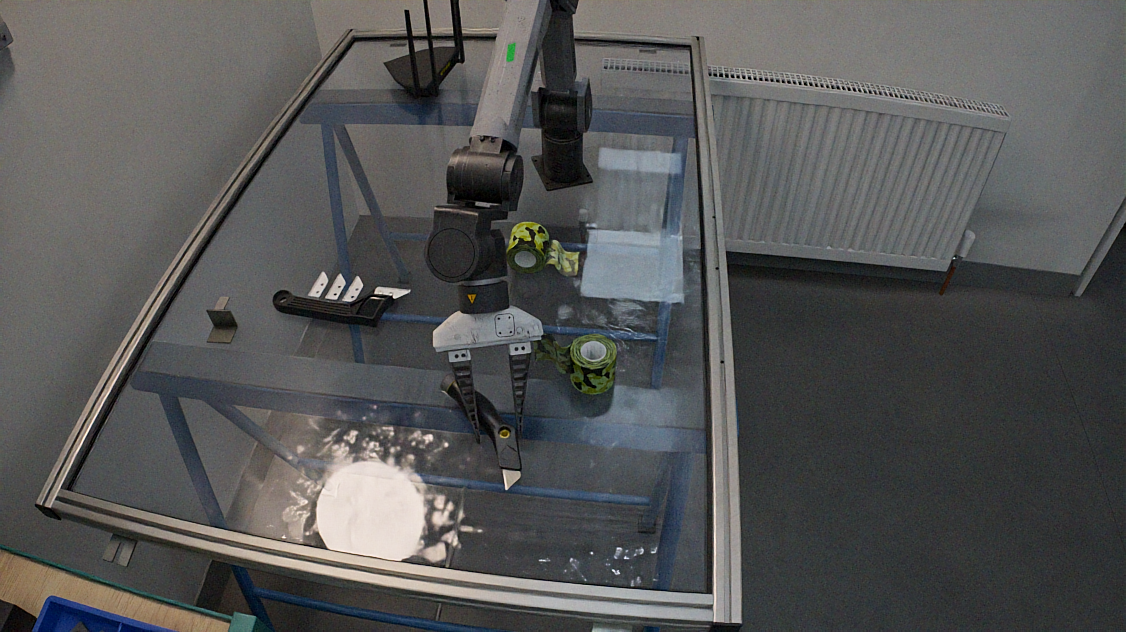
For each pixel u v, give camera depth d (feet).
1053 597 4.450
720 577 2.217
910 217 5.939
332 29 5.565
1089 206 5.828
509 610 2.217
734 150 5.706
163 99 3.664
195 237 3.465
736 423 2.642
